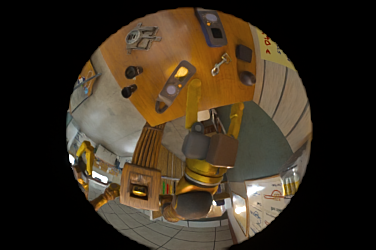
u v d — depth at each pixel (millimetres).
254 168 366
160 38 88
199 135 89
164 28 62
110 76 551
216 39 86
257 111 285
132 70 121
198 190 85
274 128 181
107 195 148
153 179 432
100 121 1211
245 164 523
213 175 76
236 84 224
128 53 94
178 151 2698
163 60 157
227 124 905
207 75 208
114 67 113
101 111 992
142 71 169
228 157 68
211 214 3529
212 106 312
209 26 52
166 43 111
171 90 210
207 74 205
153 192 366
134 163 445
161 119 354
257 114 292
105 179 2966
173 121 1547
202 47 129
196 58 161
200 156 84
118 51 70
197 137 87
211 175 76
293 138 68
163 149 2258
